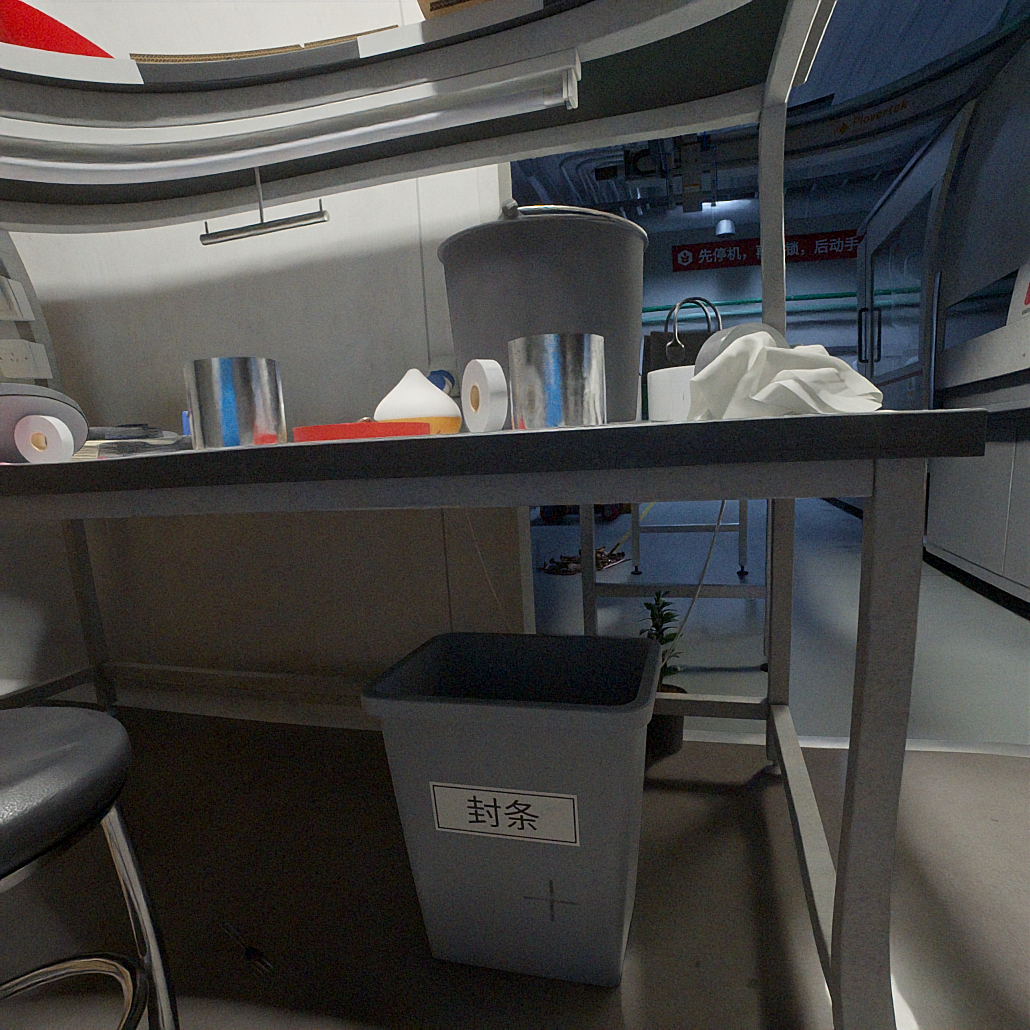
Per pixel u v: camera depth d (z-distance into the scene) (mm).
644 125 1157
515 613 1554
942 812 1157
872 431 462
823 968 671
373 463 569
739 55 1030
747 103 1109
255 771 1474
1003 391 2355
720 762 1417
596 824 748
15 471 682
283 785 1406
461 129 1193
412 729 777
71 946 967
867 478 498
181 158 1114
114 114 1119
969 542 2654
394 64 981
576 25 907
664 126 1149
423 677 932
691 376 1029
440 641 995
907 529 496
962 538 2731
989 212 2492
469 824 794
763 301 1172
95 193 1437
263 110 1049
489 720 728
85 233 1549
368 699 767
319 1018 794
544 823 766
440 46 959
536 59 927
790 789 988
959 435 447
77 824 525
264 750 1584
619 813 740
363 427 623
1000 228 2397
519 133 1215
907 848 1061
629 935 914
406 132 1010
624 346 833
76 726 608
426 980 845
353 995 824
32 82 1144
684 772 1383
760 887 997
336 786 1395
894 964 838
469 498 587
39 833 495
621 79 1056
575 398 662
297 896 1029
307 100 1027
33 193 1483
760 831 1150
